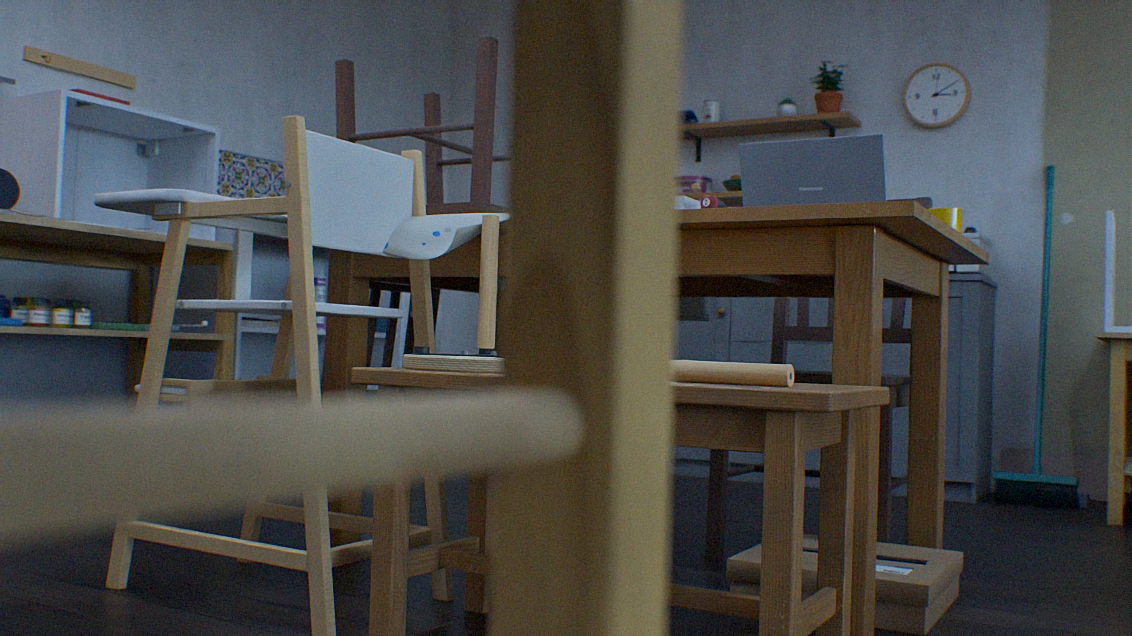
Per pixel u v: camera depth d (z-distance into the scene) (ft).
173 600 6.237
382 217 6.498
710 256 6.295
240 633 5.599
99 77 11.528
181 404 0.662
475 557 5.769
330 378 7.742
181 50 12.580
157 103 12.288
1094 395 12.350
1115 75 12.394
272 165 13.888
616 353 1.046
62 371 11.244
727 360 13.244
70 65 11.210
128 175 11.777
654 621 1.129
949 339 11.921
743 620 6.257
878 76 13.840
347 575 7.102
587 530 1.051
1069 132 12.626
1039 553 8.727
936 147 13.420
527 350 1.097
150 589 6.482
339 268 7.750
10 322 9.015
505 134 16.816
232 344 11.183
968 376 11.772
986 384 12.364
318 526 5.603
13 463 0.529
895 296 7.973
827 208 5.656
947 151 13.348
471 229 6.252
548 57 1.102
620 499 1.053
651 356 1.114
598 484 1.047
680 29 1.172
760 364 4.729
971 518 10.591
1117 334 10.342
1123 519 10.787
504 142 16.818
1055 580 7.646
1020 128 12.914
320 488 0.745
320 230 6.017
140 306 11.844
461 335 17.059
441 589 6.503
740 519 10.102
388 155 6.541
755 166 7.790
